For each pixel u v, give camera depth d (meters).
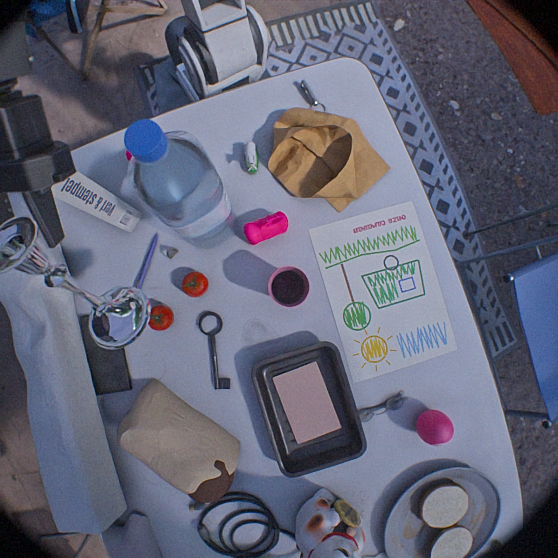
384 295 0.574
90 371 0.556
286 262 0.581
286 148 0.597
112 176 0.596
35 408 0.467
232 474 0.502
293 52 1.345
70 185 0.376
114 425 0.557
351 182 0.550
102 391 0.553
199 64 0.657
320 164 0.580
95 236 0.586
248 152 0.566
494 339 1.234
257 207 0.590
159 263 0.582
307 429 0.551
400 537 0.532
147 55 1.353
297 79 0.612
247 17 0.626
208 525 0.541
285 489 0.547
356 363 0.564
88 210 0.435
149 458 0.492
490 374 0.562
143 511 0.543
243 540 0.538
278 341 0.569
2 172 0.204
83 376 0.523
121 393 0.562
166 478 0.479
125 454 0.552
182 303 0.575
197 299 0.576
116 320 0.368
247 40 0.645
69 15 0.987
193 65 0.665
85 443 0.468
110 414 0.559
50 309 0.498
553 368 0.810
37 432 0.461
